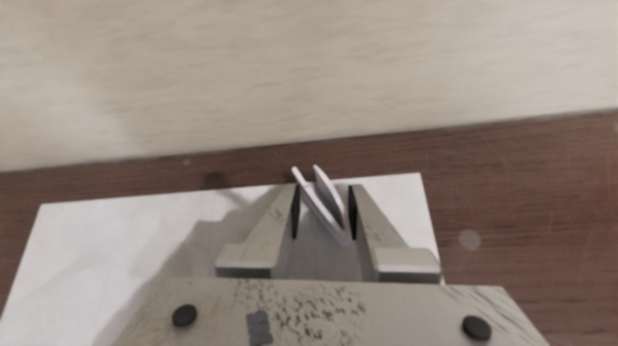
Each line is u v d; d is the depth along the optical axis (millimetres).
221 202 208
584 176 180
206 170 222
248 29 132
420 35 139
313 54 147
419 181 193
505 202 181
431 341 65
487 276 166
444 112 200
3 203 237
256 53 146
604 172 180
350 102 186
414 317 72
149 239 204
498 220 177
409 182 194
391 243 108
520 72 165
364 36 138
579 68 164
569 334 150
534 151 191
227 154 225
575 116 198
